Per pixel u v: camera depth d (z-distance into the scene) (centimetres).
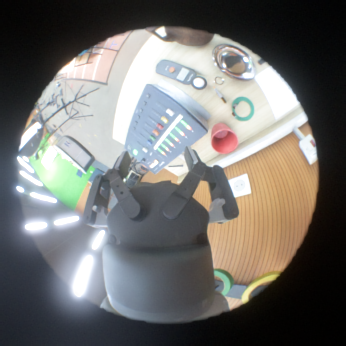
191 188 6.4
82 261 52.2
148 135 34.7
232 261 13.4
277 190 12.6
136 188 7.2
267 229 10.7
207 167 9.2
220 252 19.1
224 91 16.7
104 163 299.0
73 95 59.0
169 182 7.6
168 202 5.4
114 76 54.8
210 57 7.1
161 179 112.8
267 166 18.3
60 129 150.7
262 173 19.7
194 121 23.1
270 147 17.9
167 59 11.1
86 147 231.1
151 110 25.5
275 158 15.4
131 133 37.7
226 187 6.8
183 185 6.6
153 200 6.4
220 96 18.2
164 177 106.8
